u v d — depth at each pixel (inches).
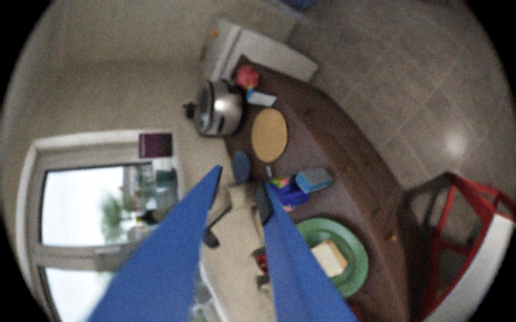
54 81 15.91
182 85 41.74
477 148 11.56
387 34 25.91
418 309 7.80
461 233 13.74
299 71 45.25
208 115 22.71
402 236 16.40
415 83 24.10
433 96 20.76
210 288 16.70
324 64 45.46
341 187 14.09
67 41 13.84
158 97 34.17
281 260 2.13
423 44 18.28
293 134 18.67
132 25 28.32
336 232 13.72
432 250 14.62
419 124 25.41
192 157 29.01
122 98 28.21
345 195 13.74
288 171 19.75
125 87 30.54
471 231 10.86
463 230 13.38
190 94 40.68
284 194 14.94
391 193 22.18
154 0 25.26
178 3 30.33
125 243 17.75
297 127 18.09
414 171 27.45
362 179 19.27
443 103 18.77
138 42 34.63
